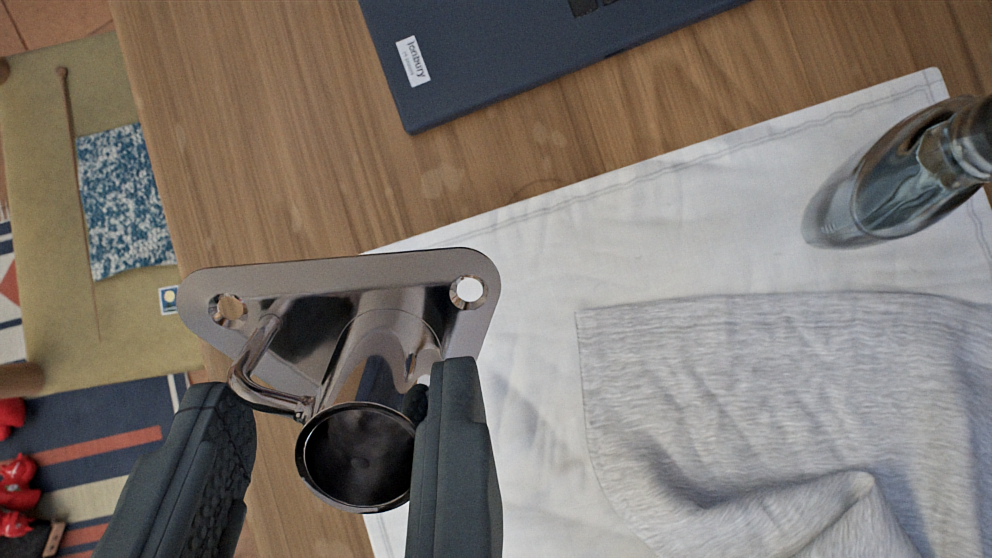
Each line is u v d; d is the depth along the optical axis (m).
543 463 0.429
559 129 0.439
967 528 0.369
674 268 0.425
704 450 0.415
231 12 0.470
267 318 0.209
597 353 0.426
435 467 0.151
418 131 0.439
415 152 0.450
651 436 0.419
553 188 0.437
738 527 0.395
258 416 0.454
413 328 0.204
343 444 0.192
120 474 1.260
